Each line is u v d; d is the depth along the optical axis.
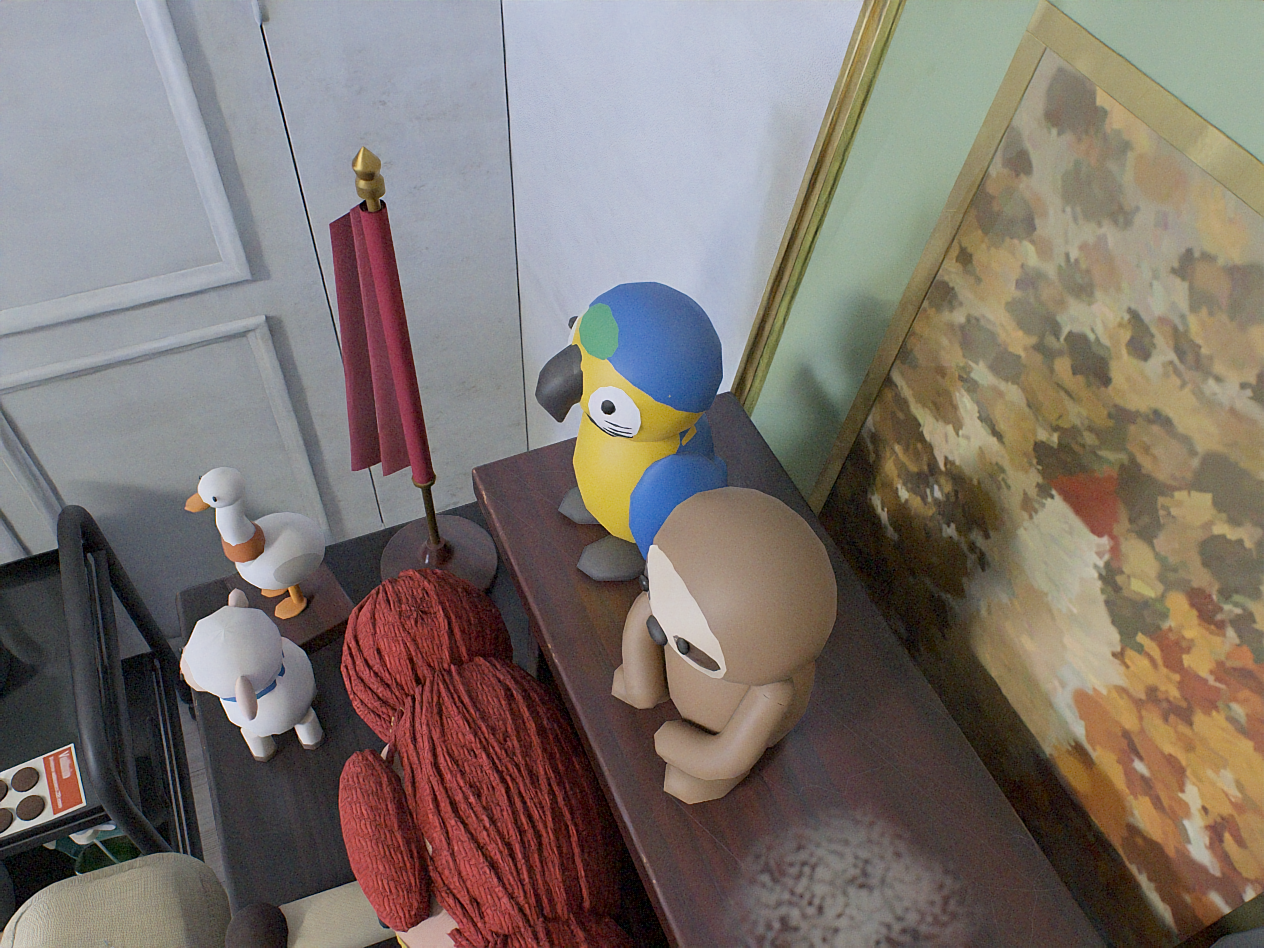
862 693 0.429
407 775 0.421
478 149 1.208
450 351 1.423
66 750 1.181
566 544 0.470
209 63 1.018
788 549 0.324
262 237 1.180
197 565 1.534
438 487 1.622
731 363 0.802
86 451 1.302
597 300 0.387
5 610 1.293
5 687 1.228
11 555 1.366
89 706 1.093
